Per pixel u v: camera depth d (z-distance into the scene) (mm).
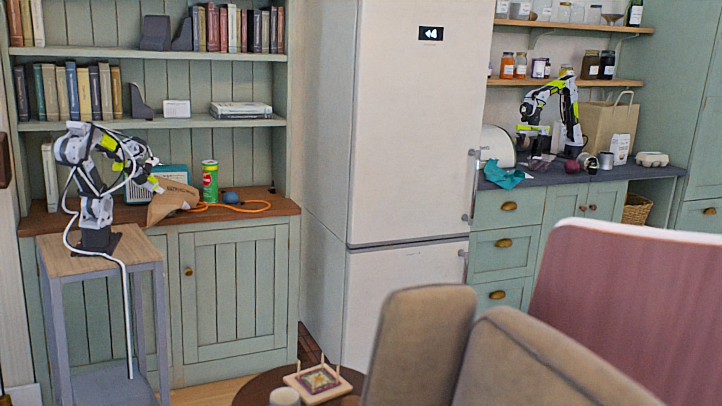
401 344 1191
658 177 3289
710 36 3127
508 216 2899
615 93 3720
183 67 2637
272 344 2777
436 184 2587
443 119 2507
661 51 3401
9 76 2177
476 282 2938
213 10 2447
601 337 1315
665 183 3402
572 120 3249
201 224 2475
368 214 2492
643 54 3512
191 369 2647
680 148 3335
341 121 2495
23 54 2180
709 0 3118
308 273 3046
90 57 2478
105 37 2479
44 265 1973
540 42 3413
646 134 3533
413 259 2653
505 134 3140
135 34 2521
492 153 3048
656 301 1255
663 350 1290
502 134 3133
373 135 2396
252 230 2574
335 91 2532
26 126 2250
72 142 1849
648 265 1234
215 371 2698
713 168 3378
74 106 2343
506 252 2972
